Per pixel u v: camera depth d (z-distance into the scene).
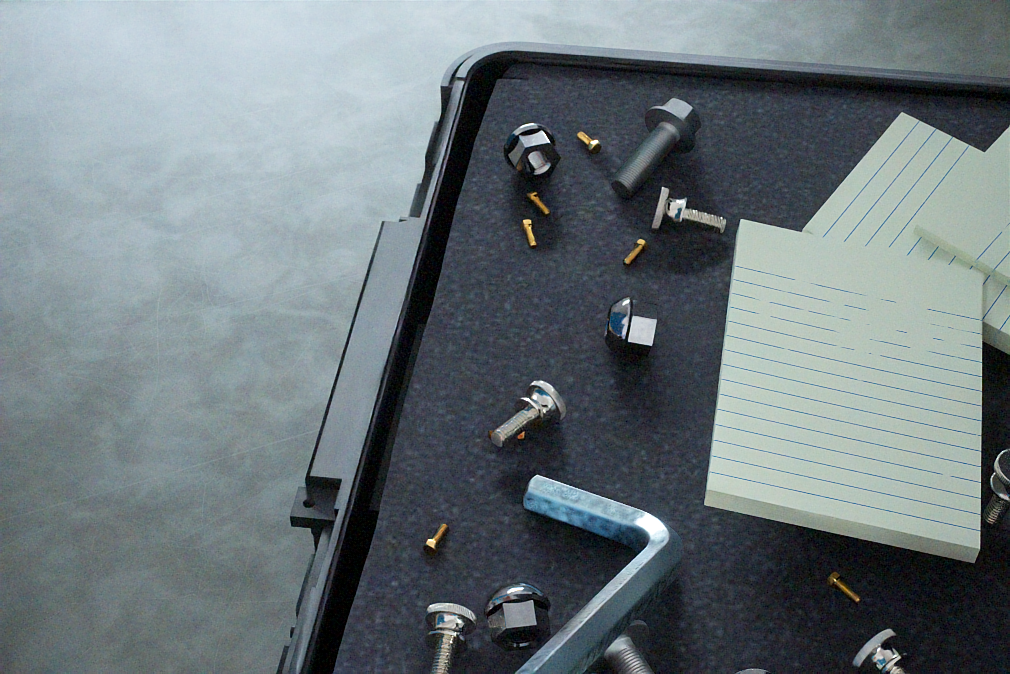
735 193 1.059
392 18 1.293
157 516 1.023
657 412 0.957
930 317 0.948
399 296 1.003
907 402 0.911
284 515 1.022
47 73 1.262
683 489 0.925
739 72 1.120
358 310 0.997
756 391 0.902
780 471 0.875
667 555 0.869
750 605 0.881
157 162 1.204
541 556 0.901
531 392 0.947
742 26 1.282
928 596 0.882
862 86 1.114
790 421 0.894
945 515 0.872
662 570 0.860
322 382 1.082
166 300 1.126
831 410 0.902
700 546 0.903
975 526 0.870
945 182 1.018
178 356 1.097
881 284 0.958
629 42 1.273
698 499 0.921
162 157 1.207
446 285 1.017
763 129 1.092
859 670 0.849
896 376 0.921
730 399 0.897
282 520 1.020
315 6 1.303
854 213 0.993
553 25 1.286
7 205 1.181
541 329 0.995
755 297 0.940
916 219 0.997
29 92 1.250
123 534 1.015
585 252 1.031
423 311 1.047
